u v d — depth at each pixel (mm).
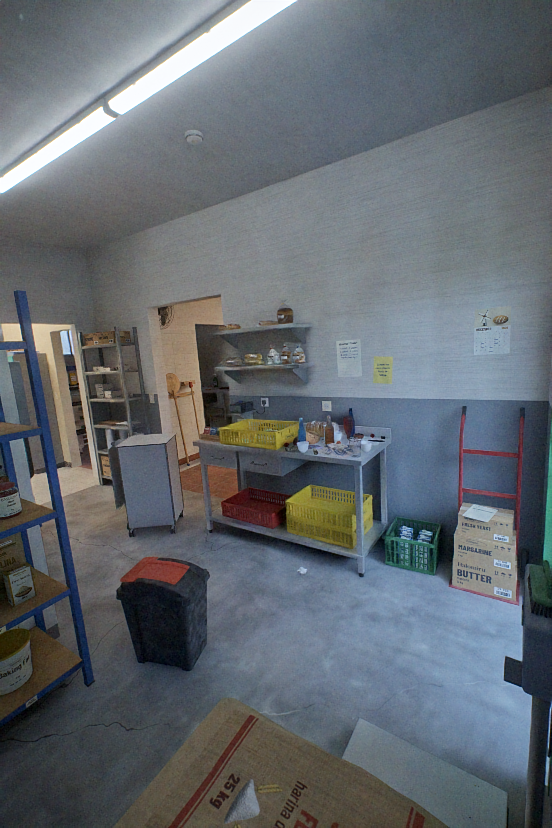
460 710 1658
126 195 3165
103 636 2242
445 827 653
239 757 773
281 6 1438
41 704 1820
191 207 3514
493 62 1897
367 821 652
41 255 4271
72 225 3777
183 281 3881
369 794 691
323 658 1981
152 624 1959
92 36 1592
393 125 2394
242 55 1747
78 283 4633
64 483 5131
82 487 4920
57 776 1499
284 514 3200
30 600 1730
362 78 1951
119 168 2709
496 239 2366
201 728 868
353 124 2354
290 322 3151
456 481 2760
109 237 4222
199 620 2016
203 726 871
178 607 1867
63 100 1969
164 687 1870
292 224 3104
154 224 3901
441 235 2528
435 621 2189
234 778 734
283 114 2208
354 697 1751
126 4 1458
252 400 3667
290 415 3455
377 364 2924
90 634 2265
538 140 2172
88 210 3428
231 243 3470
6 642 1761
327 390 3203
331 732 1600
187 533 3465
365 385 3010
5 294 3993
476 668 1862
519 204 2272
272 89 1989
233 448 3032
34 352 1635
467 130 2347
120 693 1852
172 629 1933
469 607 2284
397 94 2095
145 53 1699
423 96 2127
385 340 2858
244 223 3355
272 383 3501
